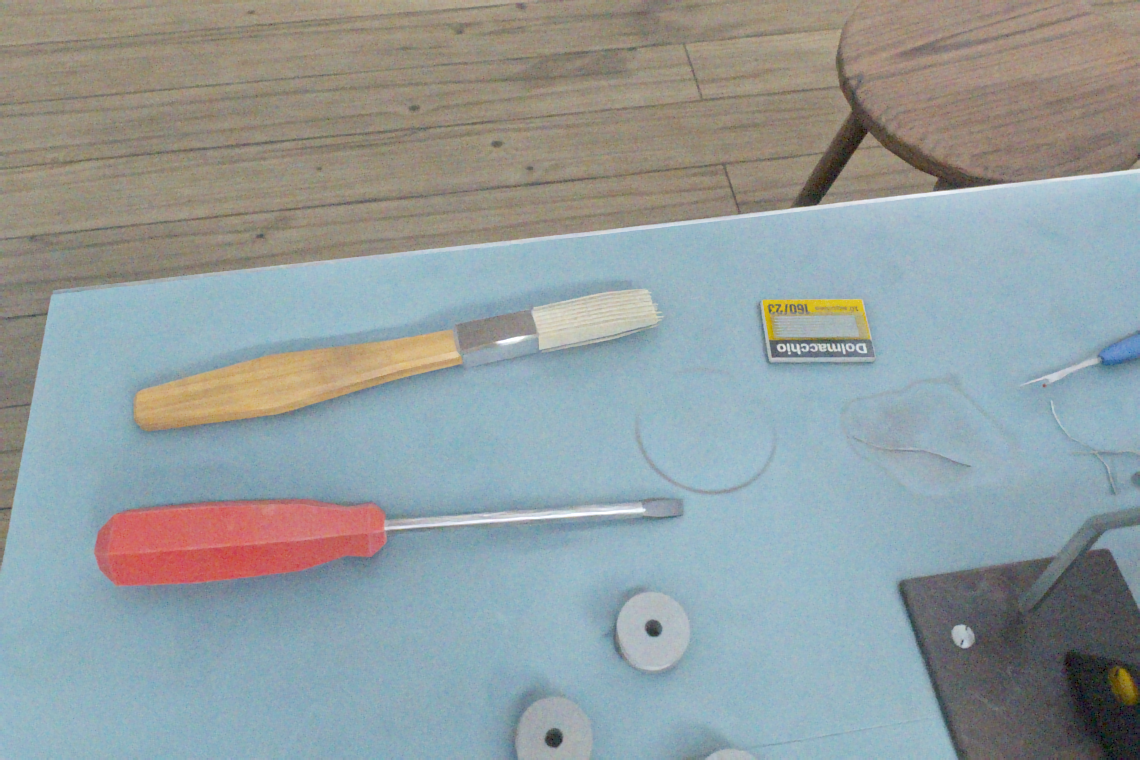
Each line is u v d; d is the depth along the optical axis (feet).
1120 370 1.295
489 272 1.366
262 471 1.184
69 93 5.365
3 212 4.870
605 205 4.986
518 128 5.290
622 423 1.232
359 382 1.225
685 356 1.292
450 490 1.174
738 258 1.390
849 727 1.030
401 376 1.248
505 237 4.850
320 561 1.081
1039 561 1.127
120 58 5.536
